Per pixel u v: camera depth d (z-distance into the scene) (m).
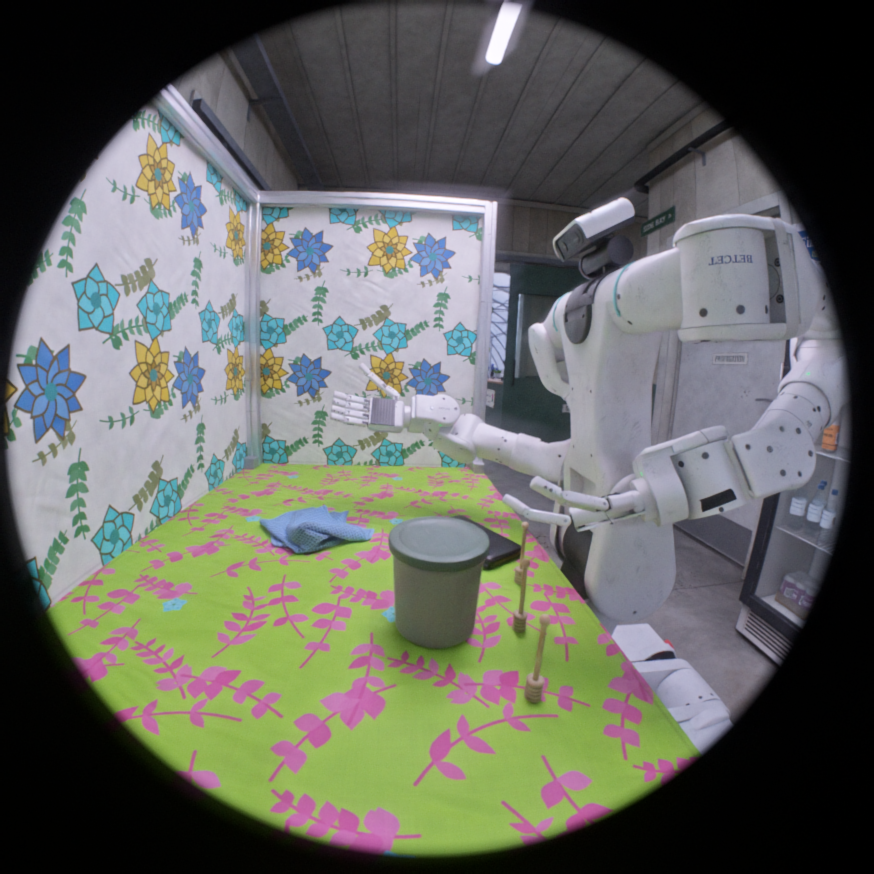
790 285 0.347
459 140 2.945
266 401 1.283
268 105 2.054
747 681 1.120
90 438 0.559
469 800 0.274
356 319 1.264
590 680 0.414
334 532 0.725
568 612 0.549
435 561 0.435
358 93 2.365
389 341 1.283
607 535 0.565
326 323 1.258
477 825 0.249
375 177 3.656
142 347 0.692
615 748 0.319
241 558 0.664
